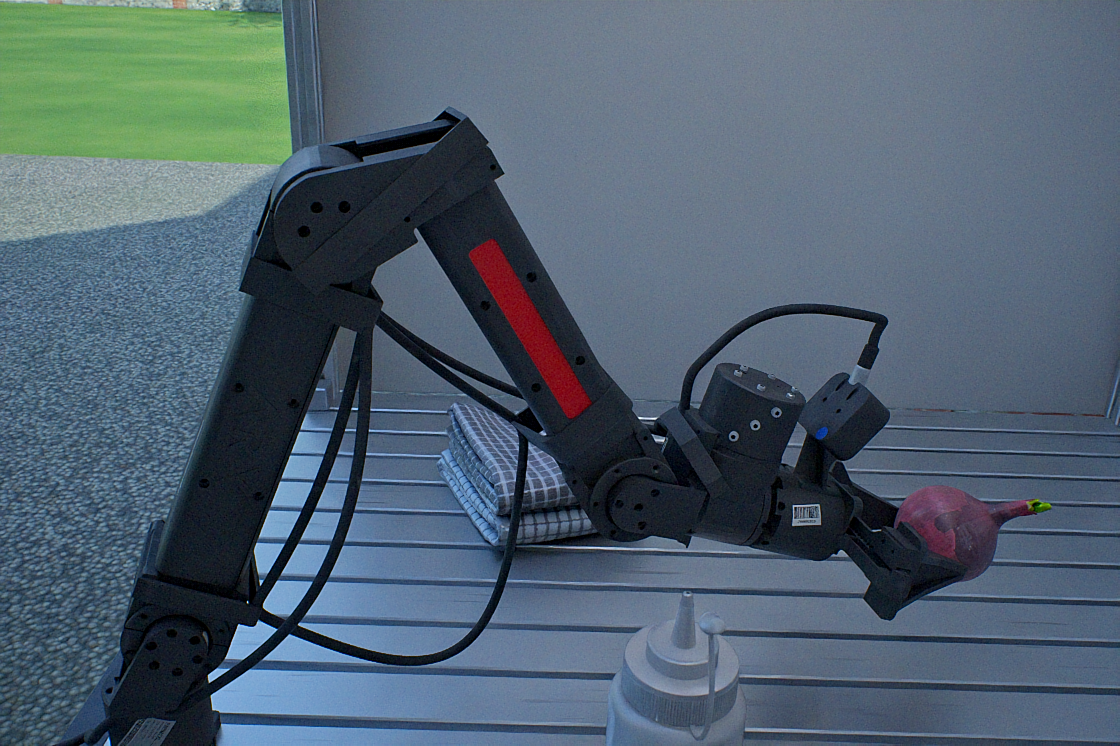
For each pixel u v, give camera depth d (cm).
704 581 82.2
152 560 56.0
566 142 105.0
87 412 290.8
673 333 113.3
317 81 100.6
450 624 76.4
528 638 74.5
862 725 67.0
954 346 113.8
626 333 113.3
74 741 61.7
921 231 108.6
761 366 114.9
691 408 64.9
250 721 66.2
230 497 54.5
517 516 66.2
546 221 108.3
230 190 572.3
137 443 273.6
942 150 105.2
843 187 106.7
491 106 103.6
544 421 58.0
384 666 71.2
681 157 105.6
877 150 105.2
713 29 100.6
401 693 68.4
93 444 272.1
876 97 103.1
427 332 113.4
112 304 380.5
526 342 55.6
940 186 106.7
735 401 61.4
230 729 64.7
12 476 254.1
